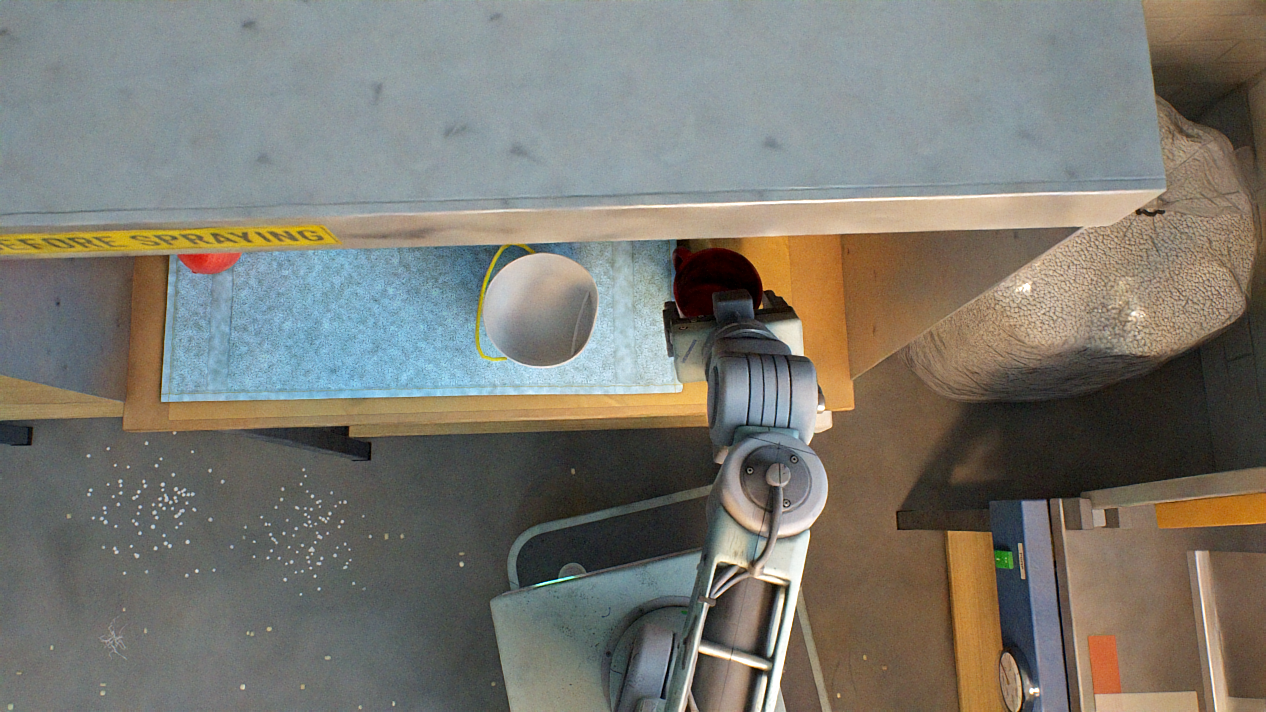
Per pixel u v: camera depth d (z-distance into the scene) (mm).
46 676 1861
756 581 668
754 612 662
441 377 1064
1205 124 1918
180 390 1063
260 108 442
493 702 1849
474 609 1879
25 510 1916
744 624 658
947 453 1926
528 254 1022
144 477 1926
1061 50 444
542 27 448
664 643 900
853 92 441
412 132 439
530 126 439
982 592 1707
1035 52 444
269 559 1897
